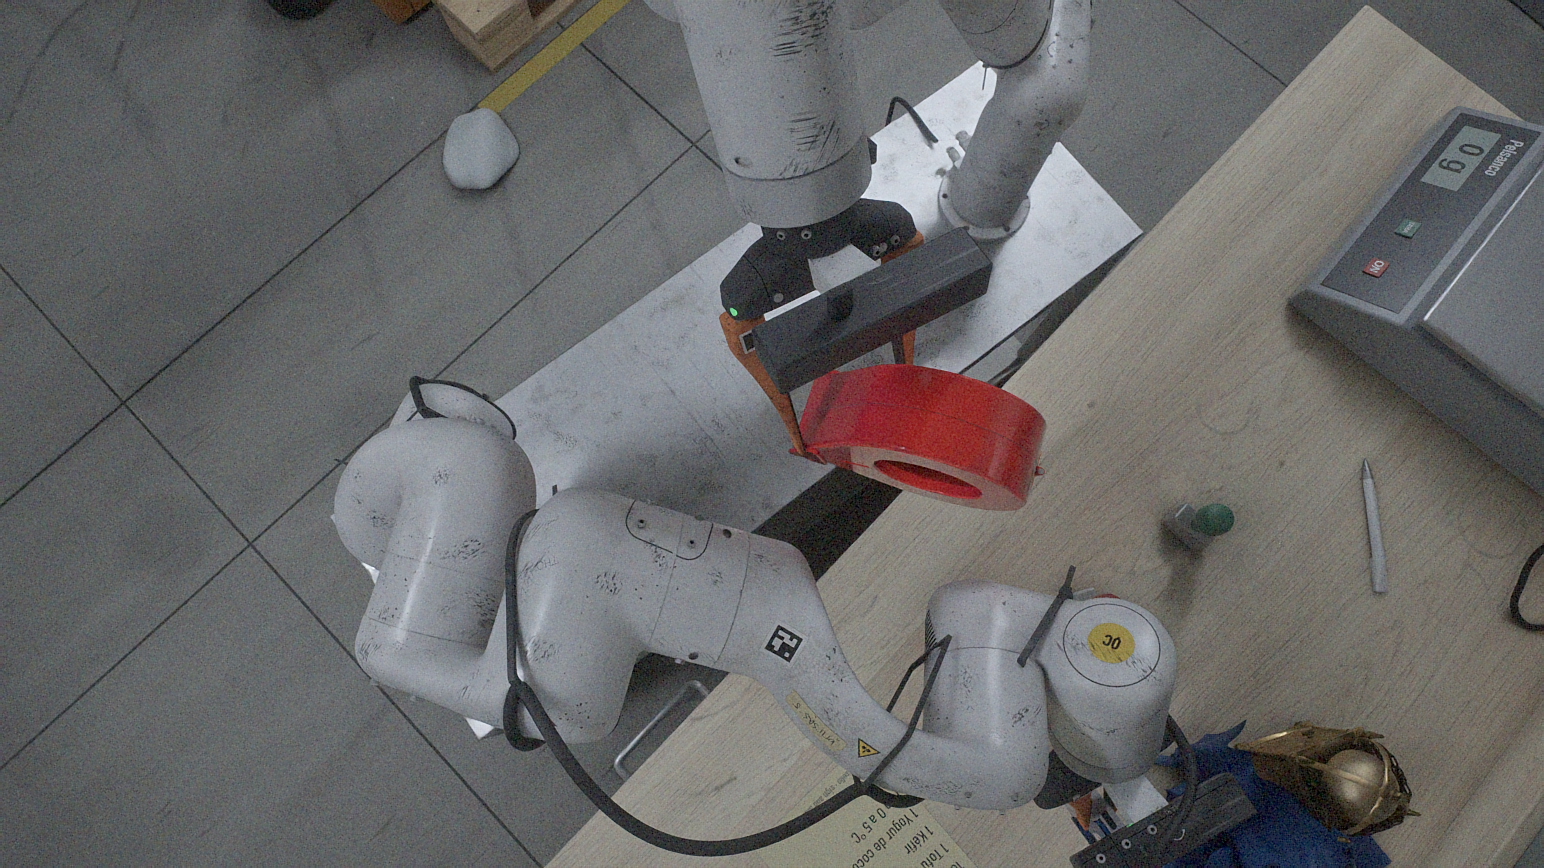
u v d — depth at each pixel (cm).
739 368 118.0
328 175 203.7
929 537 93.2
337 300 196.8
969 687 53.3
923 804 87.3
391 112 207.4
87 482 187.3
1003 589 57.1
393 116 207.2
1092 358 97.8
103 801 173.1
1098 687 51.9
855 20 76.3
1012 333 119.7
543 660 48.3
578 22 213.1
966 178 114.7
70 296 196.6
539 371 117.8
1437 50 212.7
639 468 114.9
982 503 60.0
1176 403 96.7
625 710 177.5
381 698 177.7
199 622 180.9
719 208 202.3
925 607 91.6
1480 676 90.3
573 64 210.6
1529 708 89.6
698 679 178.9
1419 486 94.8
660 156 205.2
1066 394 96.9
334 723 176.6
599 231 200.9
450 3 197.5
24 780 173.9
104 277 197.7
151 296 196.8
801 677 51.2
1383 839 86.8
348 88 208.8
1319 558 93.0
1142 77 210.6
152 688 177.9
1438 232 93.2
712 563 51.1
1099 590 92.1
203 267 198.4
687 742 88.5
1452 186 95.2
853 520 186.3
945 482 64.4
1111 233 122.7
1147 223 202.1
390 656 53.6
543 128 206.7
